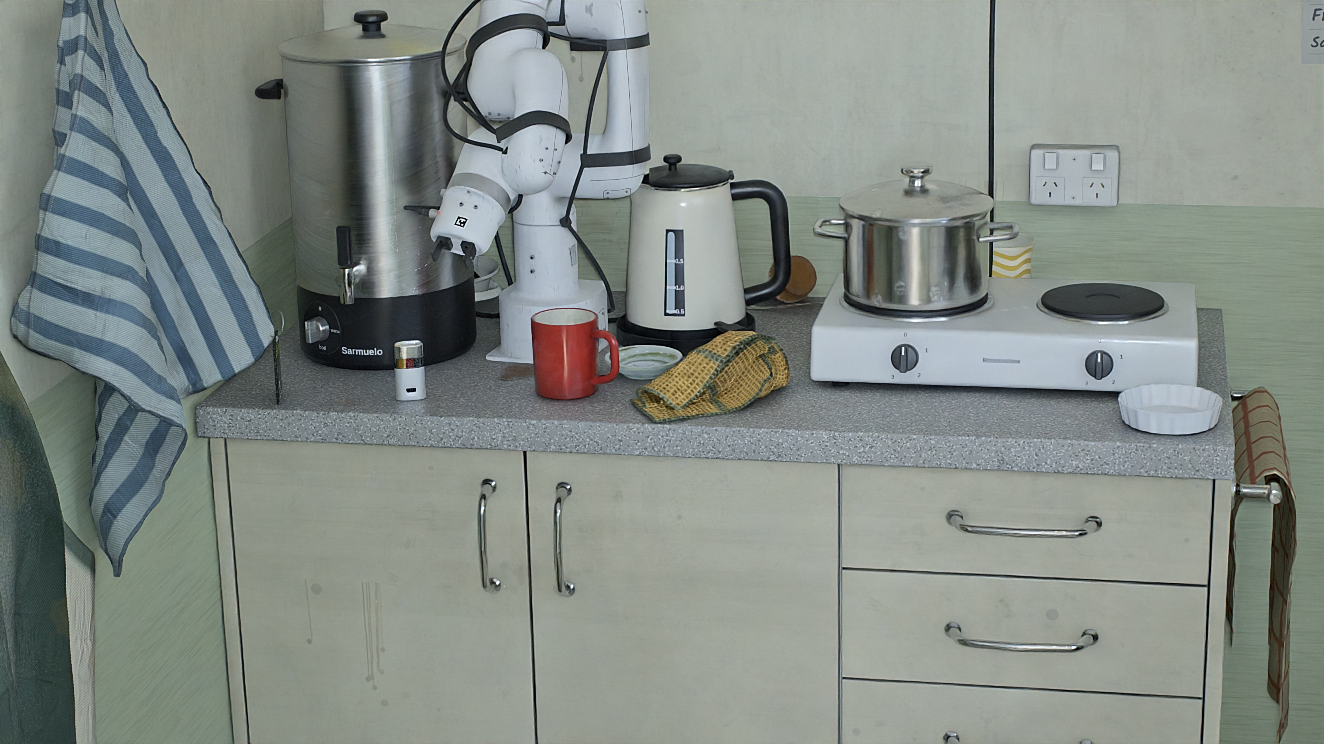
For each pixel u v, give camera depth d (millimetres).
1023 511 2873
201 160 2997
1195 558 2850
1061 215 3313
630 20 3006
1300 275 3276
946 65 3284
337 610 3078
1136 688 2910
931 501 2890
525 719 3073
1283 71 3204
